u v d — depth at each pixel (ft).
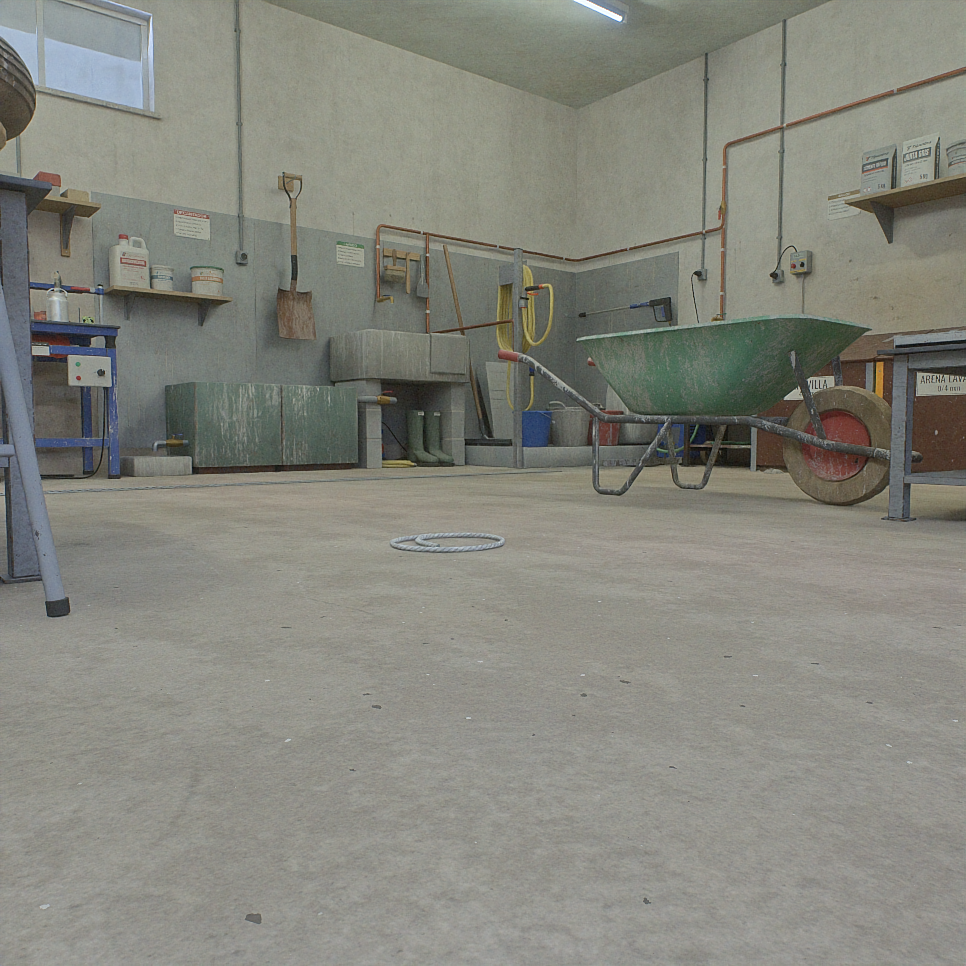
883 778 1.831
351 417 16.286
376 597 3.824
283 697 2.389
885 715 2.236
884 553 5.192
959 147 13.933
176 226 15.634
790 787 1.785
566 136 21.872
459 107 19.645
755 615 3.450
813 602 3.711
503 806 1.696
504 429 20.104
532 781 1.817
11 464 4.167
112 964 1.191
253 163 16.545
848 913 1.318
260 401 15.083
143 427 15.463
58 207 13.932
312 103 17.275
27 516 4.225
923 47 15.128
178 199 15.660
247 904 1.344
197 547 5.458
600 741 2.051
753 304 18.133
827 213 16.712
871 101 15.918
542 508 8.200
